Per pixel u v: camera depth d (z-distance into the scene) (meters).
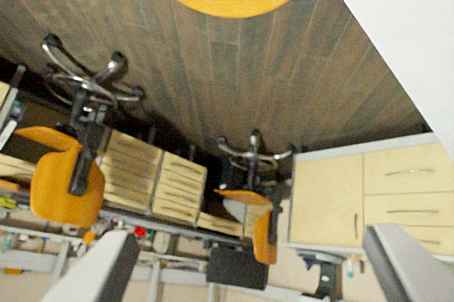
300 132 2.259
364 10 0.235
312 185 2.245
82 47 1.676
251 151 2.420
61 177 1.414
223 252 2.906
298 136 2.330
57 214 1.352
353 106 1.816
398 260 0.060
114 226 2.348
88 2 1.351
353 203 1.975
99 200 1.580
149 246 2.731
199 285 3.053
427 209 1.667
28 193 1.599
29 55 1.835
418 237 1.651
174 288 2.847
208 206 3.199
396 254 0.061
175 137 2.753
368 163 1.999
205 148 2.905
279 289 2.773
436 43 0.255
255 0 0.581
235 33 1.392
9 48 1.796
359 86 1.623
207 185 3.035
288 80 1.671
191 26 1.393
